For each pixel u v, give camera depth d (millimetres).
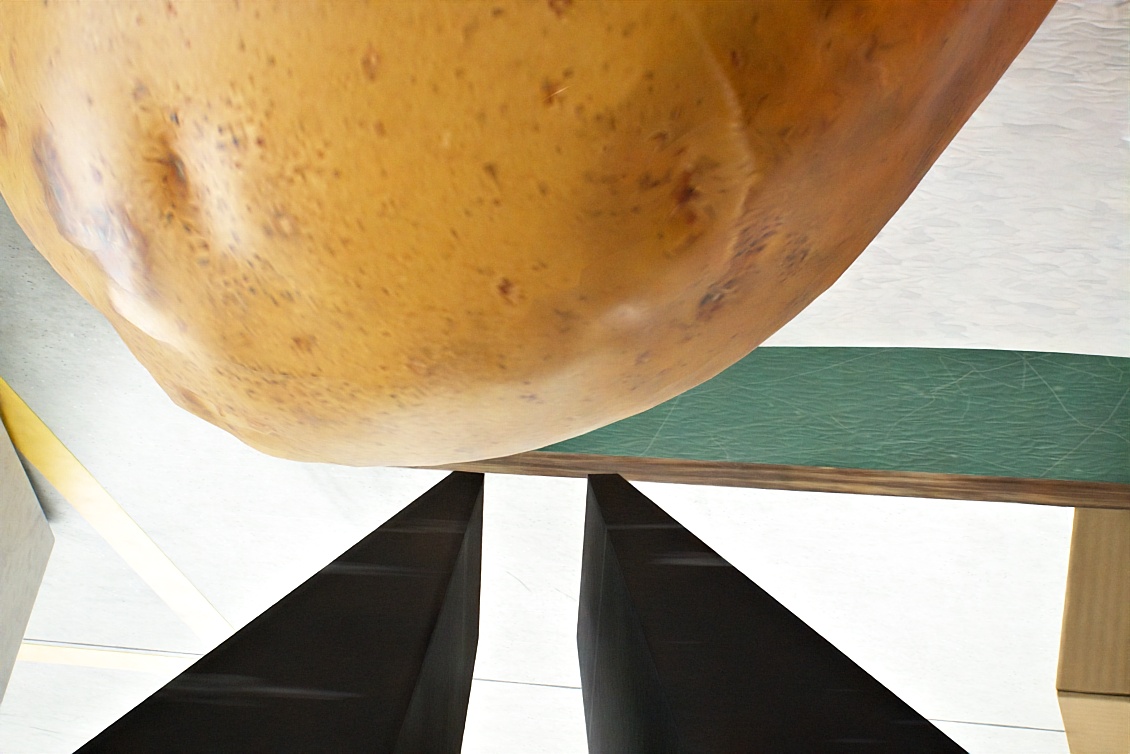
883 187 172
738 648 94
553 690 2653
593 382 176
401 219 161
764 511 2119
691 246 162
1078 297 286
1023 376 310
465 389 175
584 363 172
